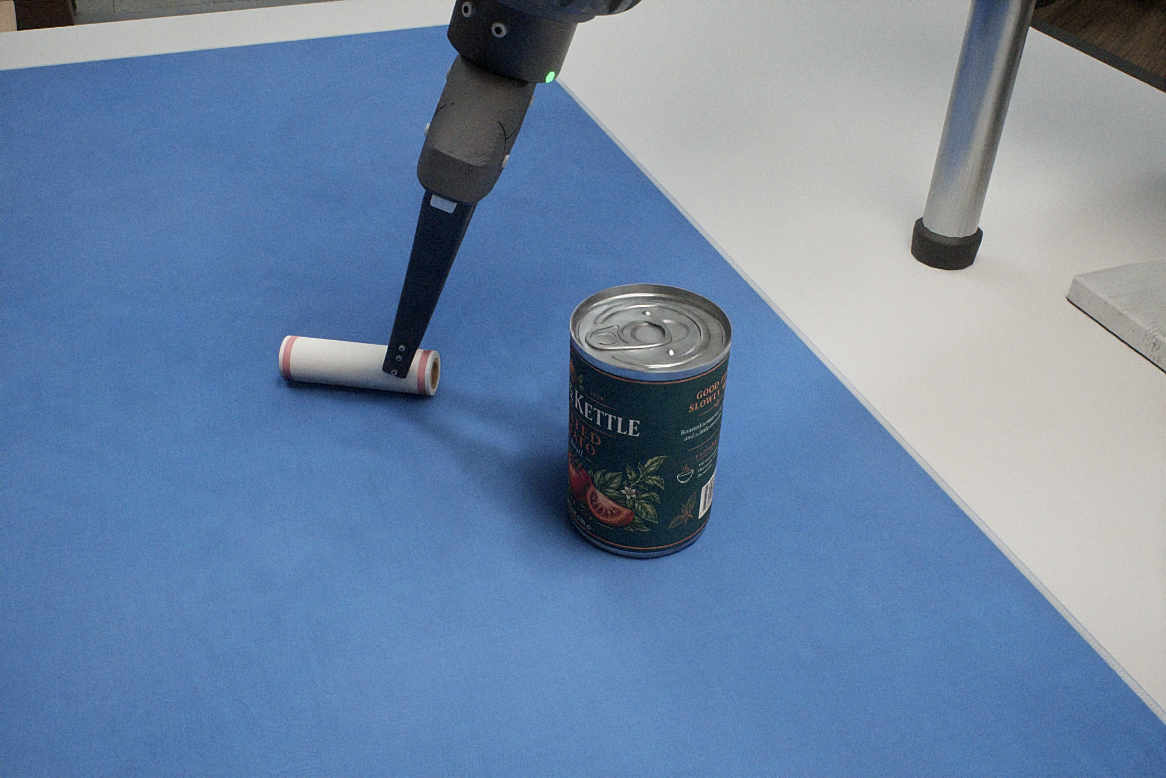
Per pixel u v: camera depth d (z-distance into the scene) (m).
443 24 1.058
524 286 0.679
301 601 0.471
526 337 0.635
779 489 0.534
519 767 0.408
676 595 0.478
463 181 0.449
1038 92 0.950
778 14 1.103
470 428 0.567
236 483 0.531
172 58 0.975
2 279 0.675
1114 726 0.428
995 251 0.727
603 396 0.447
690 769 0.409
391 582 0.481
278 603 0.470
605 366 0.438
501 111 0.453
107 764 0.406
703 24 1.075
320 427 0.566
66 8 3.286
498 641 0.456
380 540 0.501
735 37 1.047
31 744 0.413
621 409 0.446
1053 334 0.649
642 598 0.476
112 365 0.606
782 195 0.786
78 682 0.436
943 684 0.442
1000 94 0.641
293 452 0.550
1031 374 0.616
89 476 0.533
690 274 0.694
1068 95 0.946
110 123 0.862
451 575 0.485
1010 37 0.620
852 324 0.654
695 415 0.452
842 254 0.720
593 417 0.457
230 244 0.714
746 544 0.504
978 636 0.462
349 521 0.511
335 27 1.050
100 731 0.418
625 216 0.754
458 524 0.511
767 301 0.670
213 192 0.772
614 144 0.847
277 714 0.425
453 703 0.431
